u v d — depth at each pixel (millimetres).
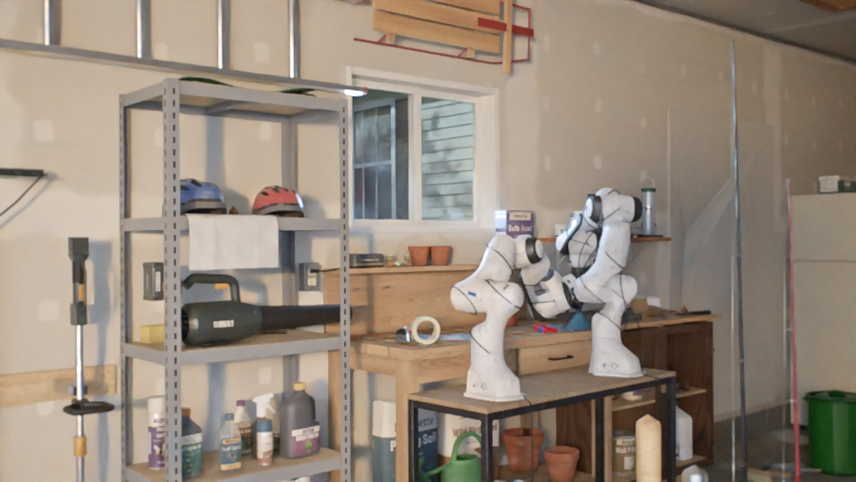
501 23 4055
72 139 2926
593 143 4680
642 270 4954
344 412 3130
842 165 6559
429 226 4063
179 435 2728
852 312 5634
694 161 5283
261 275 3383
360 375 3684
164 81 2727
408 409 3029
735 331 5570
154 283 2745
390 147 10745
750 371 5685
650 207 4881
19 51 2776
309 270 3471
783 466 4902
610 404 3902
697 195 5302
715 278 5425
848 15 5323
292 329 3418
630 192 4886
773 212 5885
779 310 5944
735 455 5220
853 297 5629
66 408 2666
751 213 5703
